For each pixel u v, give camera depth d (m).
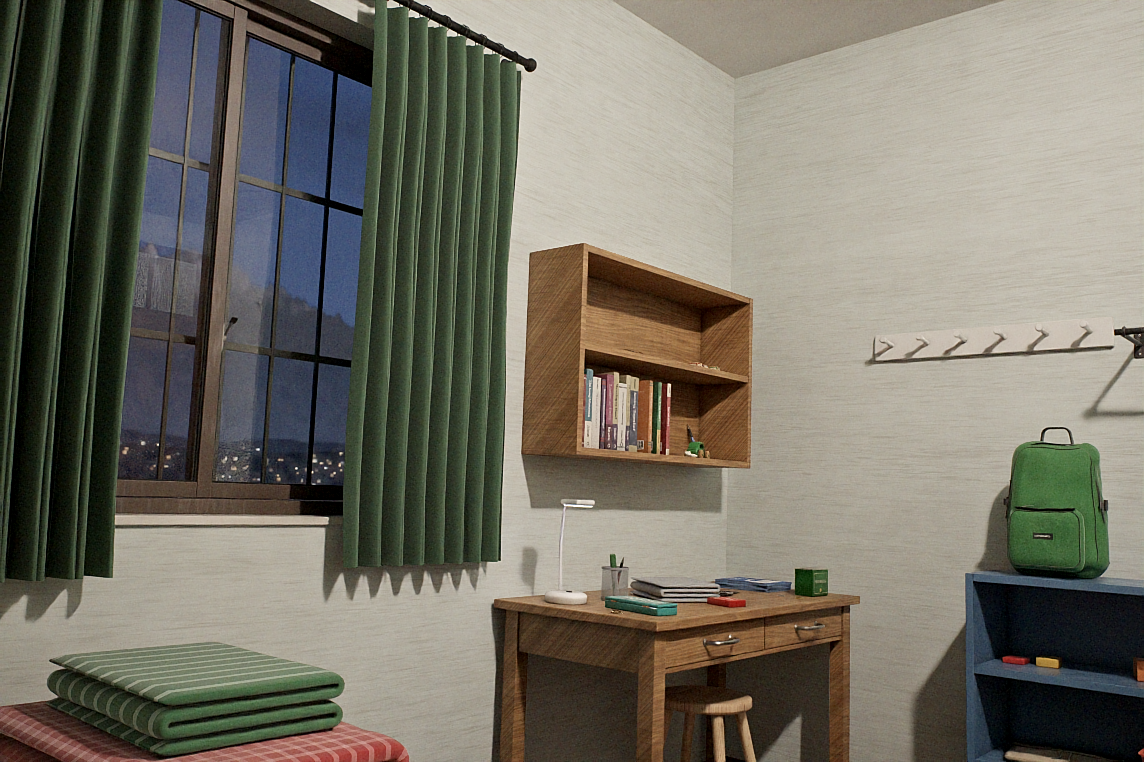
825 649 3.454
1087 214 3.043
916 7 3.354
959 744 3.122
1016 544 2.811
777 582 3.378
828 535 3.494
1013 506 2.896
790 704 3.519
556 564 3.031
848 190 3.589
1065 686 2.644
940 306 3.317
